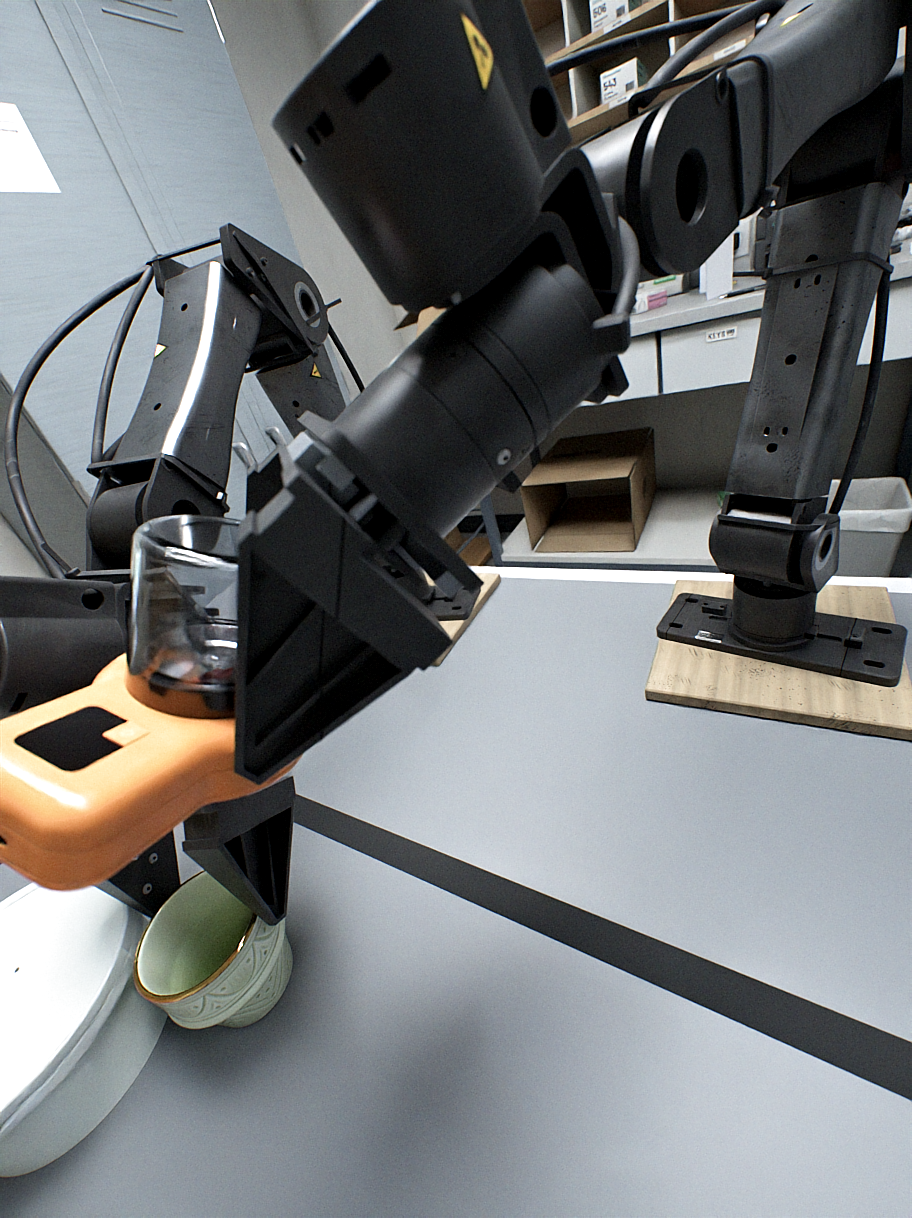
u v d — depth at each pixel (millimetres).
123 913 335
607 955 306
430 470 171
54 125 770
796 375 349
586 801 396
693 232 201
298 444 163
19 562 1105
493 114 132
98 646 263
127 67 849
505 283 170
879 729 373
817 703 399
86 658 256
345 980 334
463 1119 263
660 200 184
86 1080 290
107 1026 300
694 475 1939
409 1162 255
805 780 364
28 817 132
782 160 222
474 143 131
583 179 165
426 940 341
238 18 1460
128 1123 299
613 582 642
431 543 160
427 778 457
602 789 401
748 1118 237
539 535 1887
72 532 943
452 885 368
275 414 1142
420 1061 287
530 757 446
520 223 149
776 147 216
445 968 324
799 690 413
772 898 309
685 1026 270
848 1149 222
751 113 199
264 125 1552
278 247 1123
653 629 546
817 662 420
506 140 136
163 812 158
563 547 1803
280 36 1582
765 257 1265
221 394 357
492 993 306
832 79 229
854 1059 244
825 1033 254
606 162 190
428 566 180
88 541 323
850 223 310
